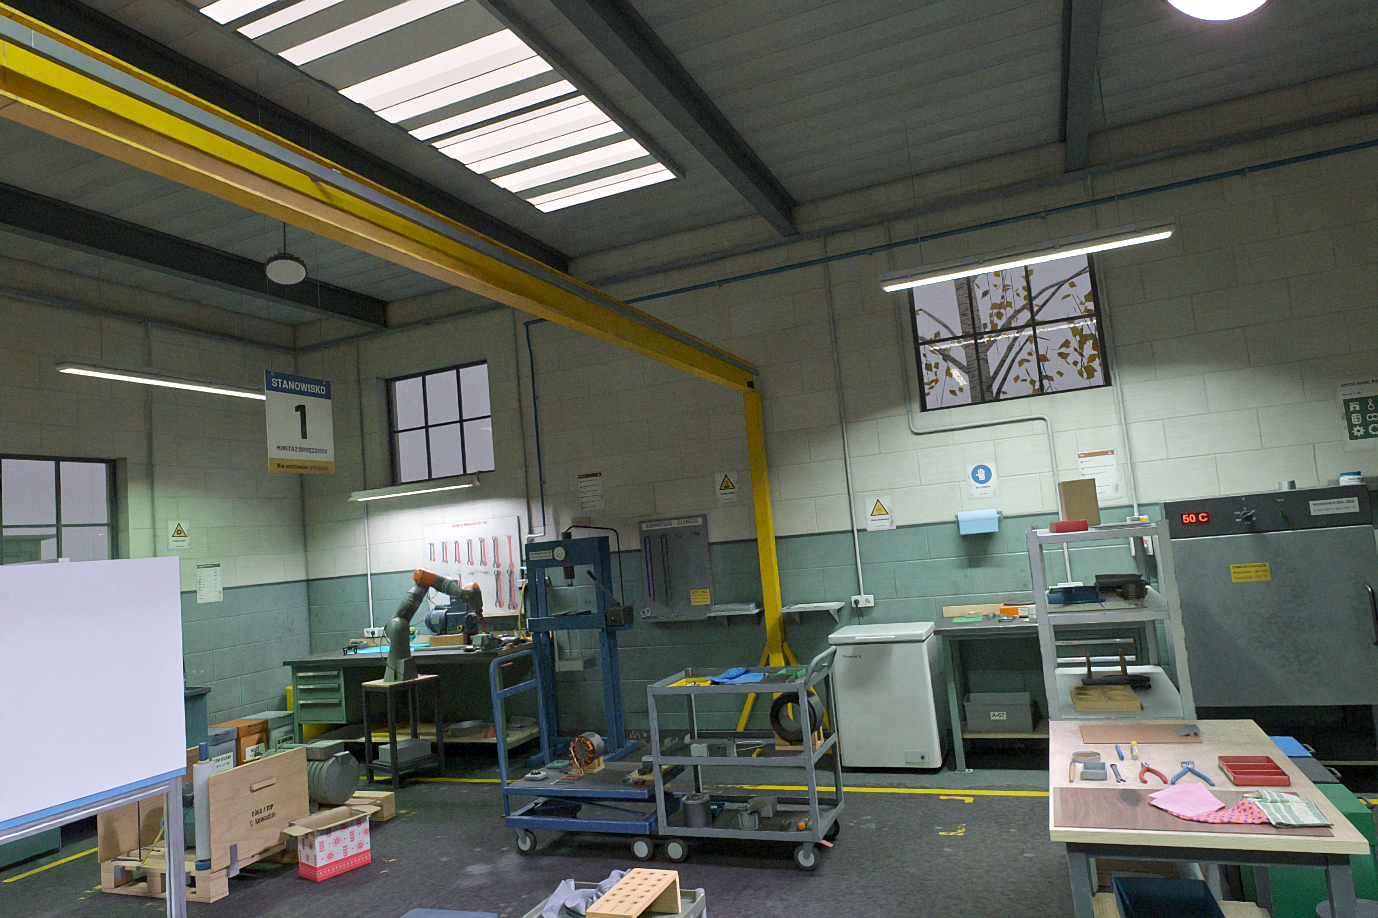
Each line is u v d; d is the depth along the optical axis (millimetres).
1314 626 4302
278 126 4398
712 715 6367
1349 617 4249
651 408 6687
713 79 4484
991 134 5444
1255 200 5201
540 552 6548
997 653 5632
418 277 7139
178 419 6963
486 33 3858
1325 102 5089
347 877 4345
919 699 5211
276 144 2316
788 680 4034
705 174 5644
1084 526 3117
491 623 7154
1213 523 4493
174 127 2140
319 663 6858
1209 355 5253
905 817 4463
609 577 6471
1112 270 5484
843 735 5376
